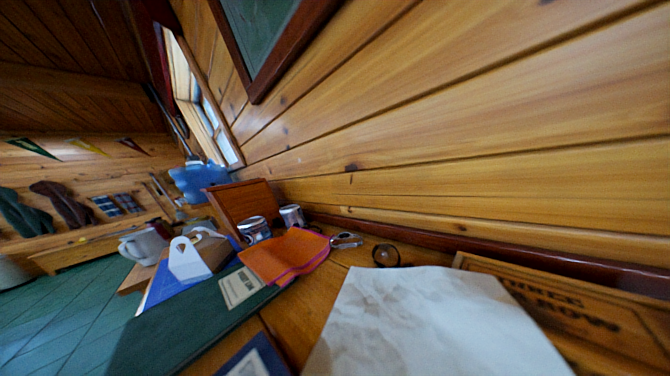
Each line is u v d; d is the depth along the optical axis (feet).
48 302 4.825
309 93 1.105
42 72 4.071
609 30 0.391
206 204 2.843
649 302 0.411
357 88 0.867
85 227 7.964
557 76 0.463
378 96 0.814
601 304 0.436
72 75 4.370
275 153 1.836
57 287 5.705
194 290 0.881
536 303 0.467
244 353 0.528
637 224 0.485
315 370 0.462
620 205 0.489
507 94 0.538
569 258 0.576
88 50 3.856
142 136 9.222
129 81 5.082
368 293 0.715
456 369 0.425
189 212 10.820
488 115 0.589
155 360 0.542
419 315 0.573
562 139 0.506
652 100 0.394
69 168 7.609
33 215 6.783
